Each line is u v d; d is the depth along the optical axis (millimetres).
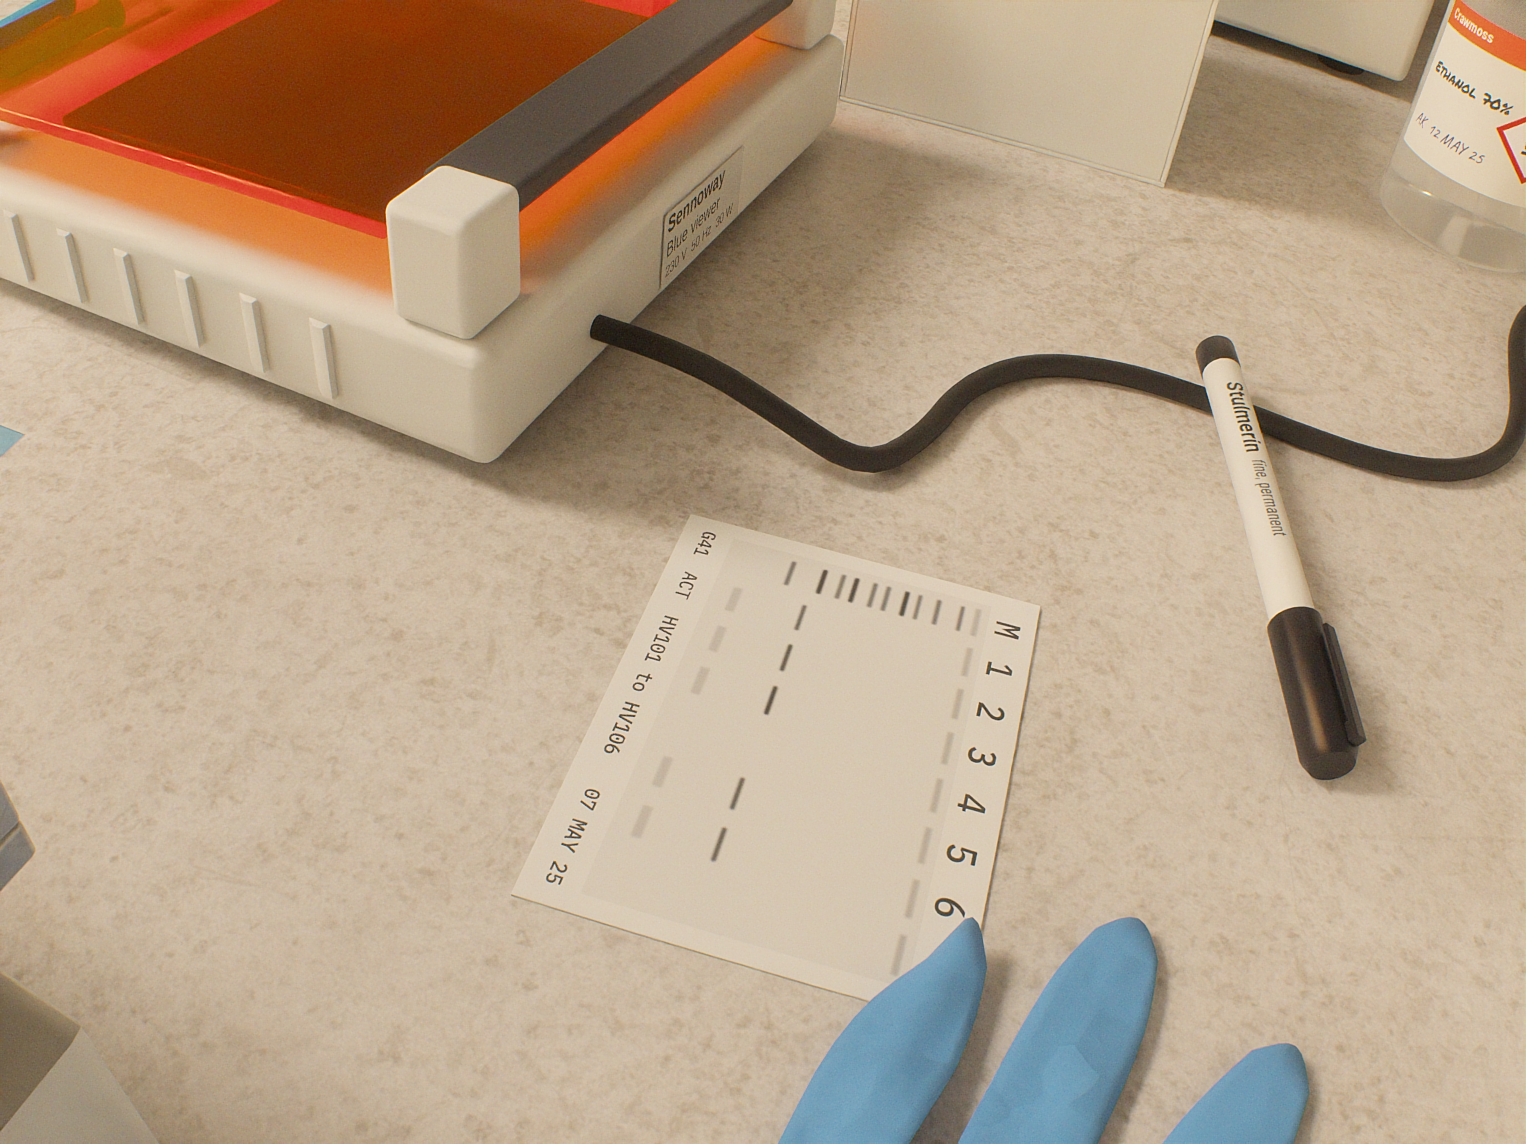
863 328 383
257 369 322
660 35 364
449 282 282
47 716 259
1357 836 272
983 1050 231
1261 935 253
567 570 304
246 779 255
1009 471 344
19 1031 147
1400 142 467
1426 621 321
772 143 407
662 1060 224
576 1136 213
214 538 299
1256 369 392
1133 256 431
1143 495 344
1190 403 371
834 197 436
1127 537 331
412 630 286
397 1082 216
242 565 294
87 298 338
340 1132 208
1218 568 327
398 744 265
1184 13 425
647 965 237
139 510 303
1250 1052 230
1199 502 344
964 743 279
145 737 259
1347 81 575
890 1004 230
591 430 339
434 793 258
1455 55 425
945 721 283
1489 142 426
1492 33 407
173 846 242
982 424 357
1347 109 550
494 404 303
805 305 389
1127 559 325
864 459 329
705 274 395
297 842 246
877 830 261
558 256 322
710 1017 231
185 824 246
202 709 265
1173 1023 238
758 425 347
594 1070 221
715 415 348
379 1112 212
